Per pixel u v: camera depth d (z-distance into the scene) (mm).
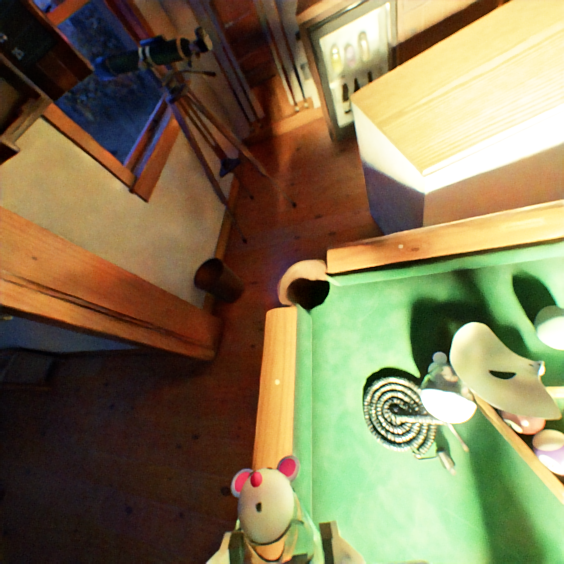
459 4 1390
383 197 1238
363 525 440
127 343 1229
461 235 565
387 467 464
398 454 466
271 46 2037
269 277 1792
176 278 1593
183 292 1630
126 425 1690
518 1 910
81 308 981
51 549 1485
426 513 416
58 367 2323
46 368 2180
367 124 1014
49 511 1617
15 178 938
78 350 2081
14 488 1835
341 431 521
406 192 921
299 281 772
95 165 1223
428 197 795
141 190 1429
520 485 390
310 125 2517
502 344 478
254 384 1454
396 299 603
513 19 875
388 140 879
